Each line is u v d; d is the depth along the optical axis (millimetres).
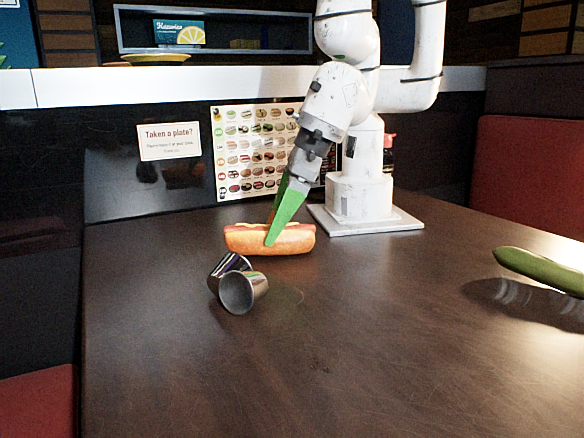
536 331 439
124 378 386
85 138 805
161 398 360
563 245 668
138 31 3766
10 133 748
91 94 772
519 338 428
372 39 594
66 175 808
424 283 556
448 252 655
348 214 784
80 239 851
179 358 414
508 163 1133
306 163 582
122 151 842
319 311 495
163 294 547
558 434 307
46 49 3092
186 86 844
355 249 679
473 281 556
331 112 568
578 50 2462
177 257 668
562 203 1012
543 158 1040
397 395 355
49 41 3085
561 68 996
